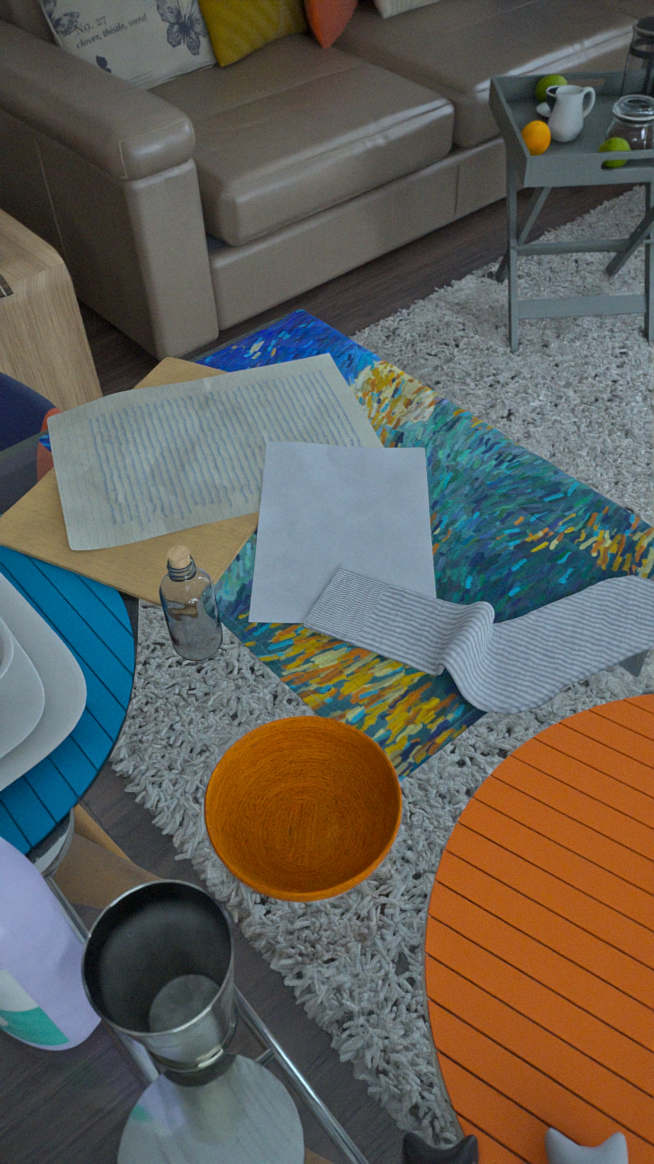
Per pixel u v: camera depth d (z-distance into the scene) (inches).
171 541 29.71
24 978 16.27
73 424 34.15
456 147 96.20
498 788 22.73
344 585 28.10
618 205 105.01
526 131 74.02
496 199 103.54
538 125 73.72
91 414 34.37
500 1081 18.32
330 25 95.97
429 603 27.48
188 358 86.64
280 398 34.67
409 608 27.39
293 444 32.45
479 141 95.43
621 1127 17.71
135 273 78.39
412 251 101.09
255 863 21.55
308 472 31.62
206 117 85.50
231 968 16.65
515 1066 18.50
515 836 21.86
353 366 36.11
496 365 84.35
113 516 30.57
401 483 31.41
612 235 100.05
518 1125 17.79
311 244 88.61
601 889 20.91
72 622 27.61
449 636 26.35
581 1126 17.74
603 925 20.35
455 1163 16.93
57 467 32.32
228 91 89.14
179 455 32.50
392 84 90.31
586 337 86.79
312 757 23.15
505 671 25.70
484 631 25.71
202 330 84.63
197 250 79.03
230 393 34.99
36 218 89.44
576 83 98.76
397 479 31.55
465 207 100.57
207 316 84.04
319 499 30.94
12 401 39.95
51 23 83.72
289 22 97.56
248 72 91.76
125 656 26.66
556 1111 17.93
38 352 70.45
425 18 100.88
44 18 87.64
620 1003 19.24
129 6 84.12
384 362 36.10
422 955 20.32
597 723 23.91
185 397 34.80
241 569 28.98
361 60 94.82
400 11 101.82
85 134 71.24
